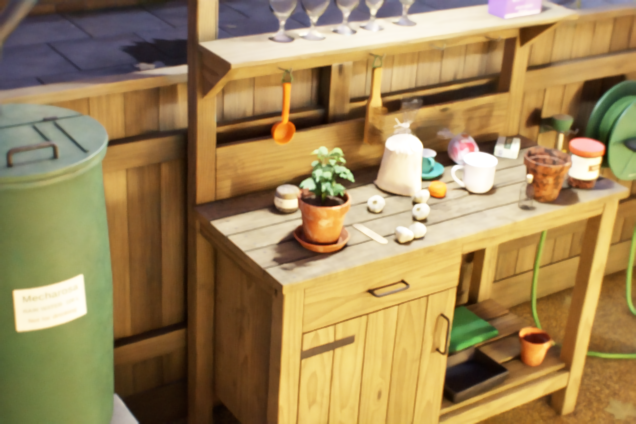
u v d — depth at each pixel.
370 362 2.855
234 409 3.116
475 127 3.378
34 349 2.333
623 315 4.132
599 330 4.021
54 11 7.293
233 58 2.568
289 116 3.061
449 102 3.280
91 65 6.383
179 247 3.090
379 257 2.677
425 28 2.905
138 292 3.074
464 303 3.793
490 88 3.485
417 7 8.046
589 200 3.072
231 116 2.995
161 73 2.791
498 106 3.397
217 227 2.771
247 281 2.858
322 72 3.096
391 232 2.807
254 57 2.585
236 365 3.037
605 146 3.745
